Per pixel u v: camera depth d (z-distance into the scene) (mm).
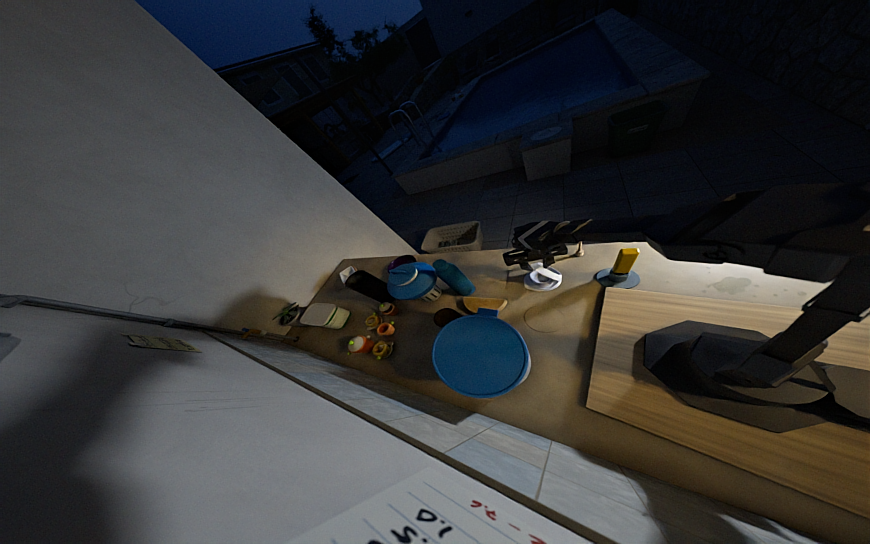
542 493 212
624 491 261
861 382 283
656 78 1911
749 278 448
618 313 495
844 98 1397
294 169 1097
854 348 331
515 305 631
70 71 600
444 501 175
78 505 110
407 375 630
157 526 109
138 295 691
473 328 469
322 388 399
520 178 2582
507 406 479
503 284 697
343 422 288
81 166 612
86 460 137
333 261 1275
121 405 207
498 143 2510
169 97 751
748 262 164
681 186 1591
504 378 380
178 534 107
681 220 207
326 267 1238
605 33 3609
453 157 2817
